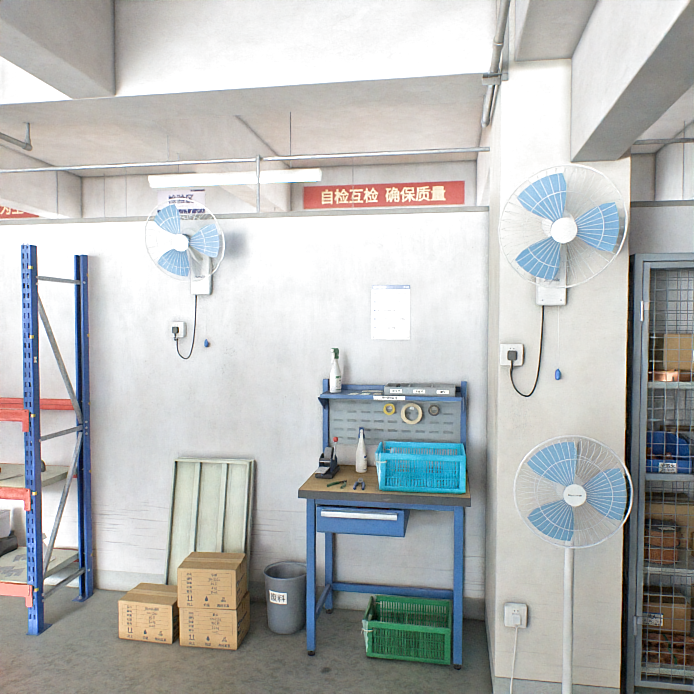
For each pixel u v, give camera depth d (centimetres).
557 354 249.6
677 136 539.0
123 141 562.6
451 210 327.9
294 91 308.3
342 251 339.1
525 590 255.3
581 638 252.2
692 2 123.3
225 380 353.3
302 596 320.9
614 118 193.0
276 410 348.9
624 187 242.9
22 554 356.7
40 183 629.2
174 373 358.4
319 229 340.8
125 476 366.2
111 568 370.0
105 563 370.6
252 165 532.2
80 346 360.1
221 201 672.6
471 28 284.5
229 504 346.4
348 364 340.9
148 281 359.0
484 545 332.1
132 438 364.5
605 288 245.5
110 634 317.3
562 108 245.7
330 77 296.4
